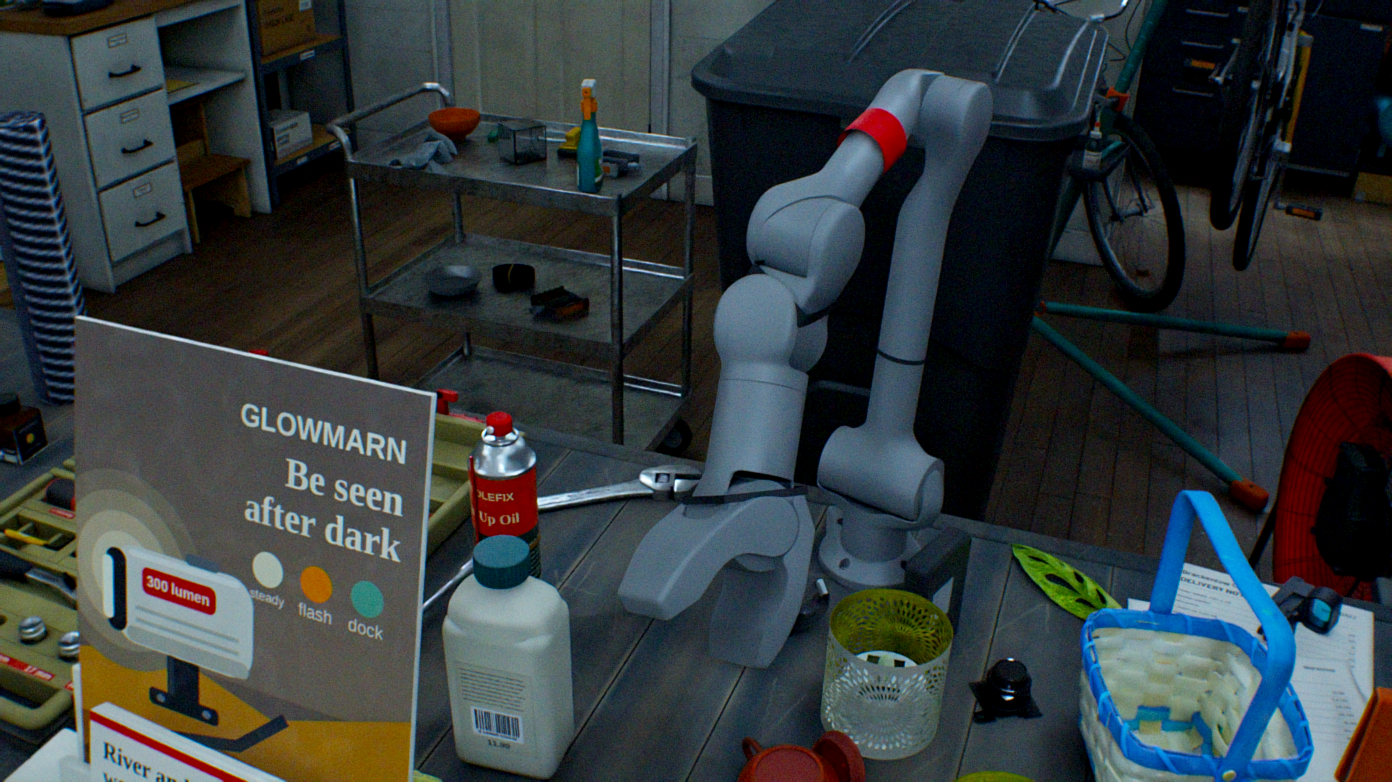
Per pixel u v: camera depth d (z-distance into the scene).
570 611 1.135
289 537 0.543
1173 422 3.299
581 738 0.989
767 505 0.841
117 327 0.557
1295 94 3.434
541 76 4.760
